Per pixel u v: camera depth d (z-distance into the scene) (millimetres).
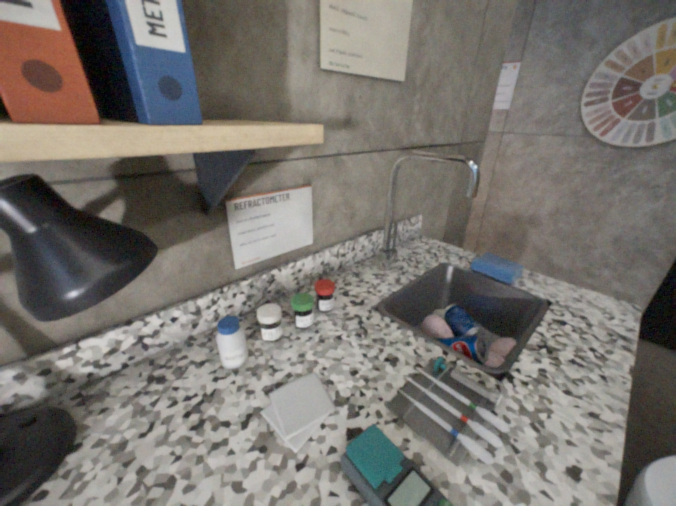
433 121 980
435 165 1082
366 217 893
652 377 1705
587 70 1816
